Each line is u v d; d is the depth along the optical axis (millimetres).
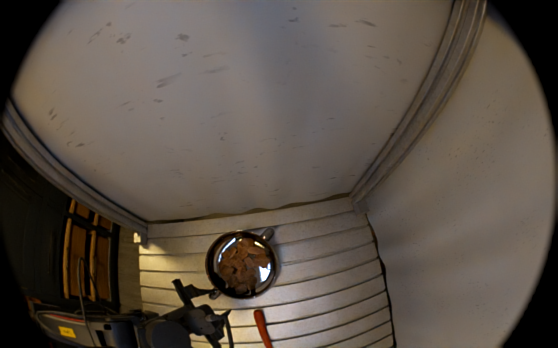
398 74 194
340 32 141
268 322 384
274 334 363
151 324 143
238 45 145
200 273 461
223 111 226
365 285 427
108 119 169
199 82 176
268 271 461
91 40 67
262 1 103
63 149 161
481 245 134
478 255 134
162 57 130
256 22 123
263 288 432
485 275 106
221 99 208
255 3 104
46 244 318
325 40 152
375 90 219
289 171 391
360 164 427
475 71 100
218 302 409
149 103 176
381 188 448
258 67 171
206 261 410
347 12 117
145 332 132
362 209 514
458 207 195
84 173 238
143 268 438
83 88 108
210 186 383
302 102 234
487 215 129
